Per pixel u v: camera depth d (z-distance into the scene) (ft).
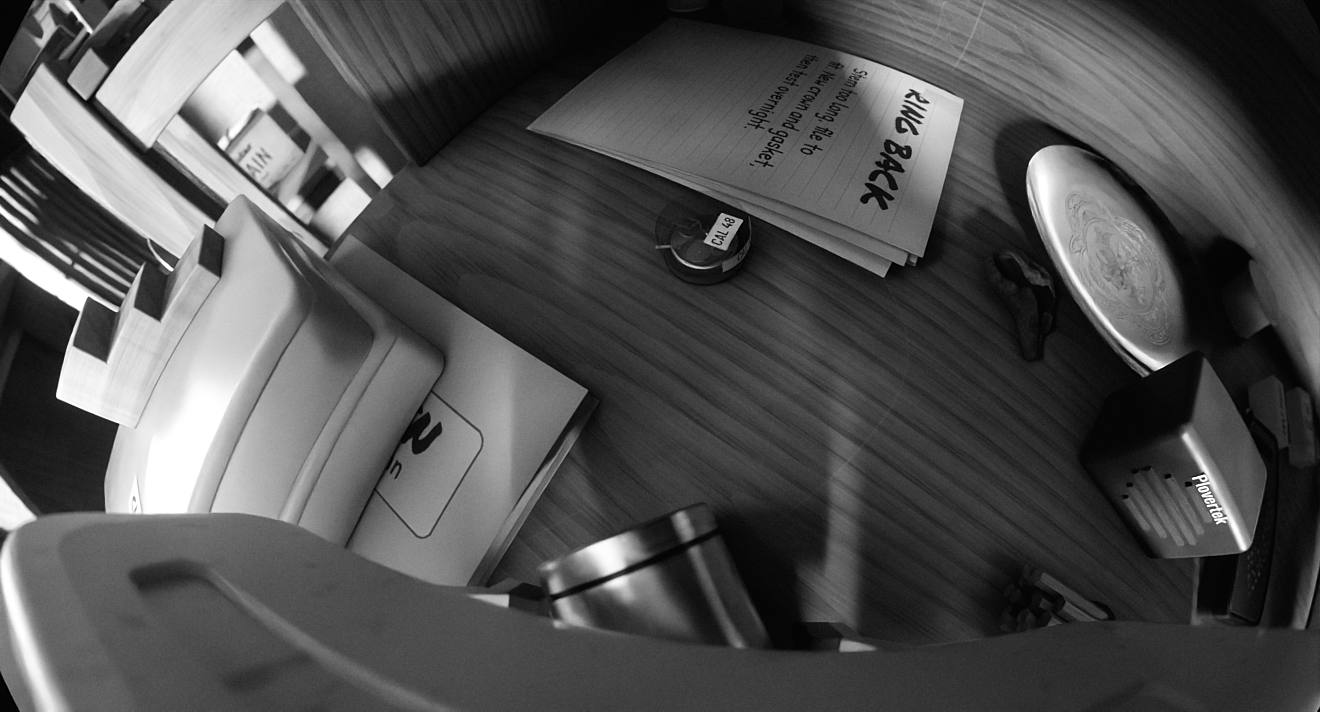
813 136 0.596
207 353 0.272
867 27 0.699
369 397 0.396
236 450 0.255
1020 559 0.358
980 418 0.425
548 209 0.626
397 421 0.448
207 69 0.323
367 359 0.377
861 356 0.475
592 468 0.475
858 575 0.392
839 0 0.680
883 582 0.384
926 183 0.529
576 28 0.793
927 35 0.619
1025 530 0.369
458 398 0.480
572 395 0.460
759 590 0.404
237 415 0.248
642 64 0.732
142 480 0.241
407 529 0.431
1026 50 0.484
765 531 0.425
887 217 0.508
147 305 0.246
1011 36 0.485
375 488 0.455
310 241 1.268
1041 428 0.405
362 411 0.393
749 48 0.713
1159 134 0.364
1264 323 0.262
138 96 0.226
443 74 0.639
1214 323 0.372
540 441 0.447
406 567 0.414
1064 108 0.512
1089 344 0.425
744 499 0.440
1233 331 0.344
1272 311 0.238
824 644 0.295
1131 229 0.464
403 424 0.459
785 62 0.681
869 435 0.443
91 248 0.652
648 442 0.477
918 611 0.365
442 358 0.488
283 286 0.272
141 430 0.270
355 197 2.643
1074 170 0.508
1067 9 0.351
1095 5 0.300
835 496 0.426
